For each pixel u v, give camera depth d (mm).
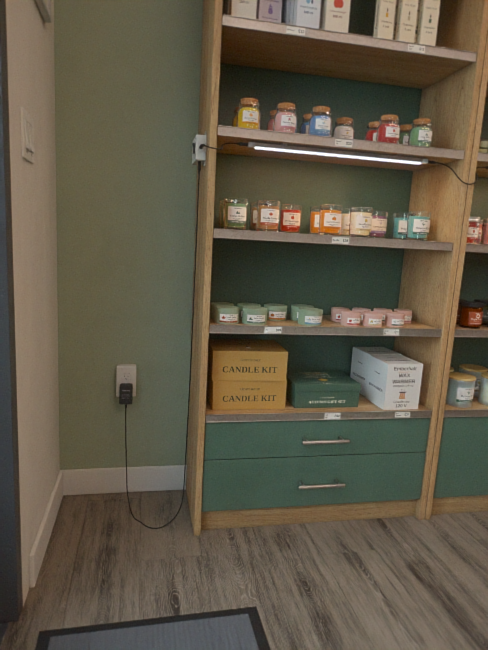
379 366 1712
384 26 1498
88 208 1658
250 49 1507
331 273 1859
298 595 1355
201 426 1539
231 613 1269
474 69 1512
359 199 1828
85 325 1726
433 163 1584
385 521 1751
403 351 1893
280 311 1641
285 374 1612
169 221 1718
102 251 1692
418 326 1695
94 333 1737
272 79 1689
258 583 1394
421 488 1757
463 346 2031
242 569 1451
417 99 1802
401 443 1703
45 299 1481
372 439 1677
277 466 1625
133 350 1776
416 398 1703
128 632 1185
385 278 1906
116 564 1443
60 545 1518
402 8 1497
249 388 1603
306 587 1388
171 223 1721
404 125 1632
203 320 1479
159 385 1818
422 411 1694
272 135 1424
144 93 1628
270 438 1601
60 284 1685
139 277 1733
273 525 1688
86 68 1580
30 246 1271
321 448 1645
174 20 1606
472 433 1754
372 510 1757
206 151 1448
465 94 1553
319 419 1620
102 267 1702
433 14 1515
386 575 1458
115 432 1818
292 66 1630
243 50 1518
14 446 1144
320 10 1493
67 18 1544
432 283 1712
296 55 1535
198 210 1631
